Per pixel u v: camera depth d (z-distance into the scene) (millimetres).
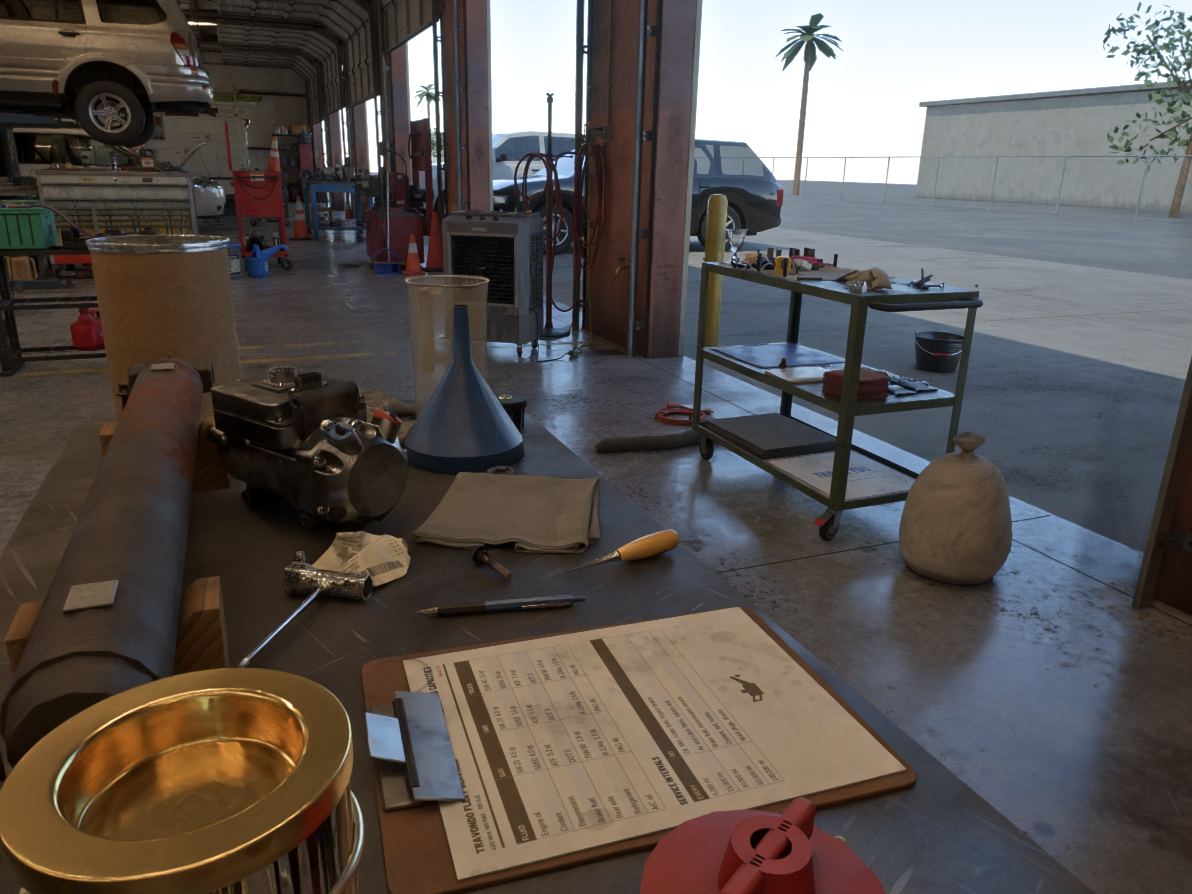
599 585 767
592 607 728
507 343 6377
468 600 735
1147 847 1697
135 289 3673
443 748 536
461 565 799
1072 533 3191
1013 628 2510
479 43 9529
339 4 15053
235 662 637
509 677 617
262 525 877
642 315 5982
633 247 5772
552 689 604
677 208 5719
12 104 9818
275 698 323
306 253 12296
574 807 493
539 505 913
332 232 16060
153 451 725
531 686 607
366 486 824
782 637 688
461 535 845
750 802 500
